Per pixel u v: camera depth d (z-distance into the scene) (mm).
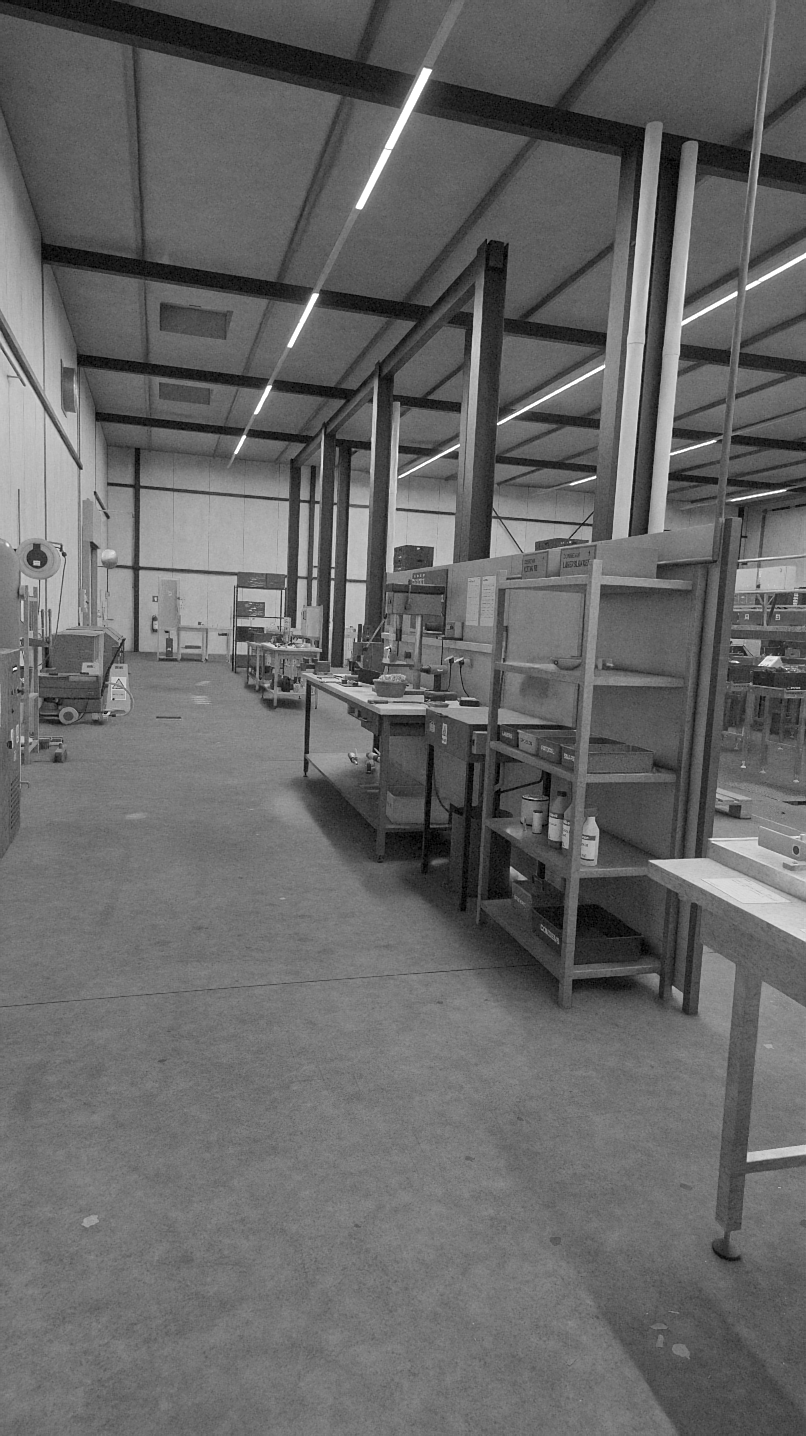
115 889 4121
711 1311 1753
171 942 3499
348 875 4502
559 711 4094
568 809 3228
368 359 15396
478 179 9050
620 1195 2082
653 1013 3061
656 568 3318
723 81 7347
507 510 28565
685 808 3098
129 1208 1962
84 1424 1459
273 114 8081
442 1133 2290
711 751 2957
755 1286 1825
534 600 4382
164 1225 1913
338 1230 1919
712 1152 2272
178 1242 1865
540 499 28840
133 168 9001
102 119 8331
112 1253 1828
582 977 3108
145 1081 2476
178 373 16144
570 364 15166
